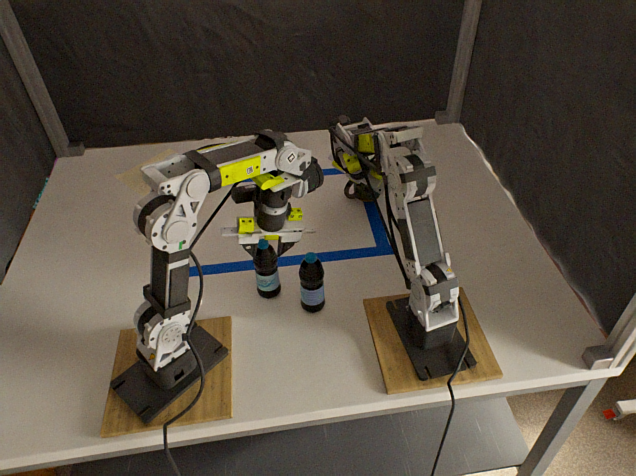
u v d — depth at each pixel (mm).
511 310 1167
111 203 1474
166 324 915
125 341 1093
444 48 1649
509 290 1213
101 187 1532
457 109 1761
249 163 850
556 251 1272
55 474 1691
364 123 1169
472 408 1615
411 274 1006
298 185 988
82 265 1286
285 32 1532
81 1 1394
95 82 1545
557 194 1234
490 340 1105
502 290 1213
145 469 1482
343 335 1118
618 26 975
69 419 978
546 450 1328
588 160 1106
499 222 1398
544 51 1228
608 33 1007
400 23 1573
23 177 1427
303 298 1139
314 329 1130
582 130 1111
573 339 1106
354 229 1381
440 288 968
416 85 1721
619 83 990
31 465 967
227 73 1590
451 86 1728
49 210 1451
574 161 1154
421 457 1500
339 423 1580
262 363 1066
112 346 1102
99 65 1515
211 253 1315
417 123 1803
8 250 1298
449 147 1684
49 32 1436
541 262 1282
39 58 1478
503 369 1051
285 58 1586
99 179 1563
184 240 843
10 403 1004
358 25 1553
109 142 1685
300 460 1496
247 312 1168
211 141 1723
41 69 1499
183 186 778
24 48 1420
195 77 1584
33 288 1229
